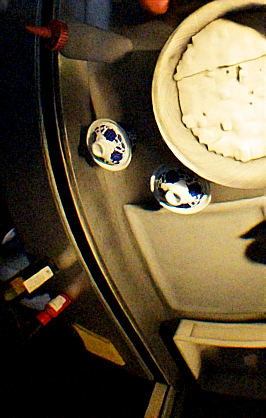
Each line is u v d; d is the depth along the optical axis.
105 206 0.289
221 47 0.280
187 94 0.282
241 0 0.262
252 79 0.262
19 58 0.365
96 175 0.313
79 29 0.423
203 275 0.200
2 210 1.337
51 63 0.336
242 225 0.231
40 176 0.270
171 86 0.283
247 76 0.265
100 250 0.207
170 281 0.204
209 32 0.288
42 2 0.394
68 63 0.362
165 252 0.239
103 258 0.198
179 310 0.156
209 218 0.250
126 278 0.197
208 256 0.219
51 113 0.306
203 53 0.283
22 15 0.401
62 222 0.229
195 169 0.207
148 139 0.334
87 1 0.468
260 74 0.259
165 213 0.270
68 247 0.207
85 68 0.407
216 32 0.286
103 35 0.425
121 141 0.278
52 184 0.259
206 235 0.238
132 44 0.398
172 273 0.213
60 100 0.314
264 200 0.236
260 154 0.229
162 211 0.271
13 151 0.306
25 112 0.320
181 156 0.218
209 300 0.164
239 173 0.209
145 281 0.218
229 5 0.272
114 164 0.270
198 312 0.147
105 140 0.276
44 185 0.262
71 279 0.171
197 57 0.284
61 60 0.346
